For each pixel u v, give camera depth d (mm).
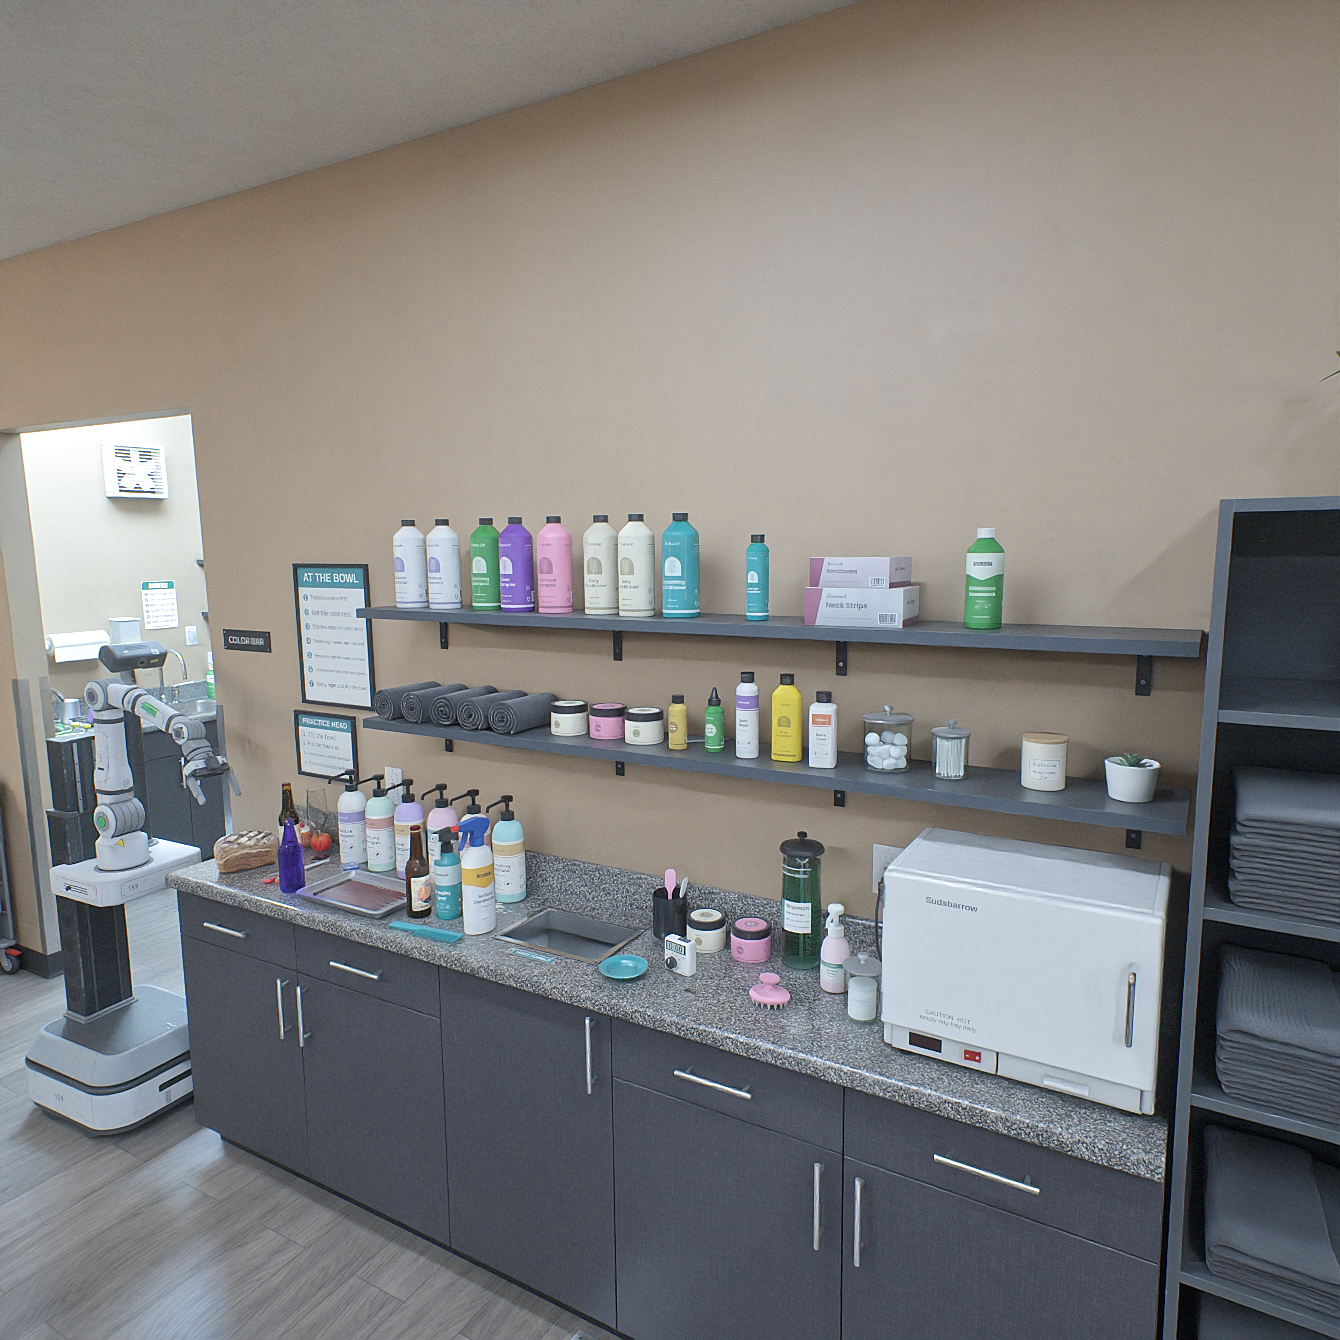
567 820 2506
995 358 1814
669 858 2355
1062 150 1712
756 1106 1830
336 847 2938
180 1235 2542
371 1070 2411
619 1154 2024
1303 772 1595
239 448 2979
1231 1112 1417
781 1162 1818
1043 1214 1571
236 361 2929
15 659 3857
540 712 2354
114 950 3197
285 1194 2689
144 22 1922
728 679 2202
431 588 2430
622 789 2400
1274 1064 1397
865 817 2074
